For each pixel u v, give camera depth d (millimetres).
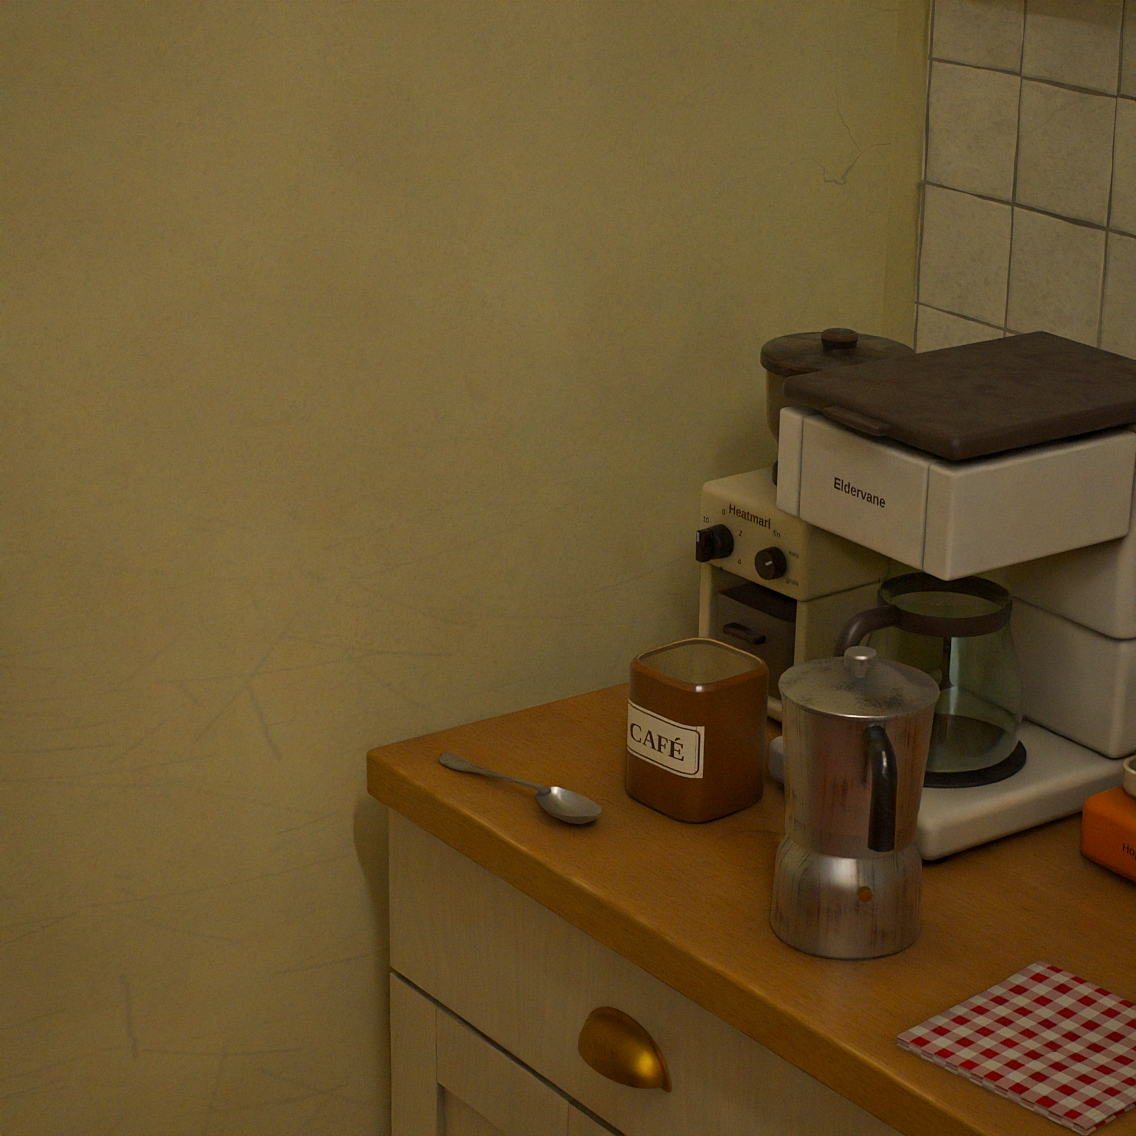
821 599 2170
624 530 2327
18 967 2088
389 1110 2357
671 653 2085
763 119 2289
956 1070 1693
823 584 2165
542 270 2197
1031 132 2230
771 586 2182
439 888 2148
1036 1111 1650
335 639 2179
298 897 2231
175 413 2032
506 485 2238
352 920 2272
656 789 2051
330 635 2175
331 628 2174
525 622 2291
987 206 2289
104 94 1922
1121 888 1945
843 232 2380
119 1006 2155
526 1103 2103
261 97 1998
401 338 2134
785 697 1806
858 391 1961
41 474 1979
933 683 1826
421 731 2258
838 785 1797
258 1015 2241
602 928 1931
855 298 2411
